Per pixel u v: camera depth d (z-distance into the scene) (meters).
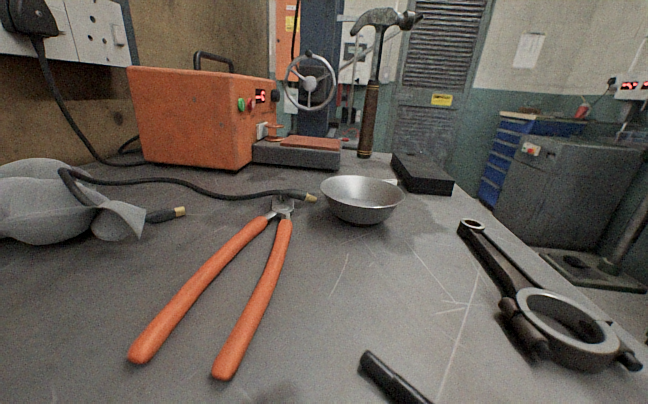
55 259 0.221
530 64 2.452
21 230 0.209
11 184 0.235
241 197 0.351
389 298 0.208
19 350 0.148
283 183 0.439
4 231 0.208
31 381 0.134
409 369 0.155
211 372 0.145
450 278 0.238
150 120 0.430
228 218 0.311
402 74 2.529
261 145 0.503
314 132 0.844
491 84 2.546
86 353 0.150
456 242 0.299
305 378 0.146
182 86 0.404
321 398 0.137
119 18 0.453
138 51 0.551
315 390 0.140
